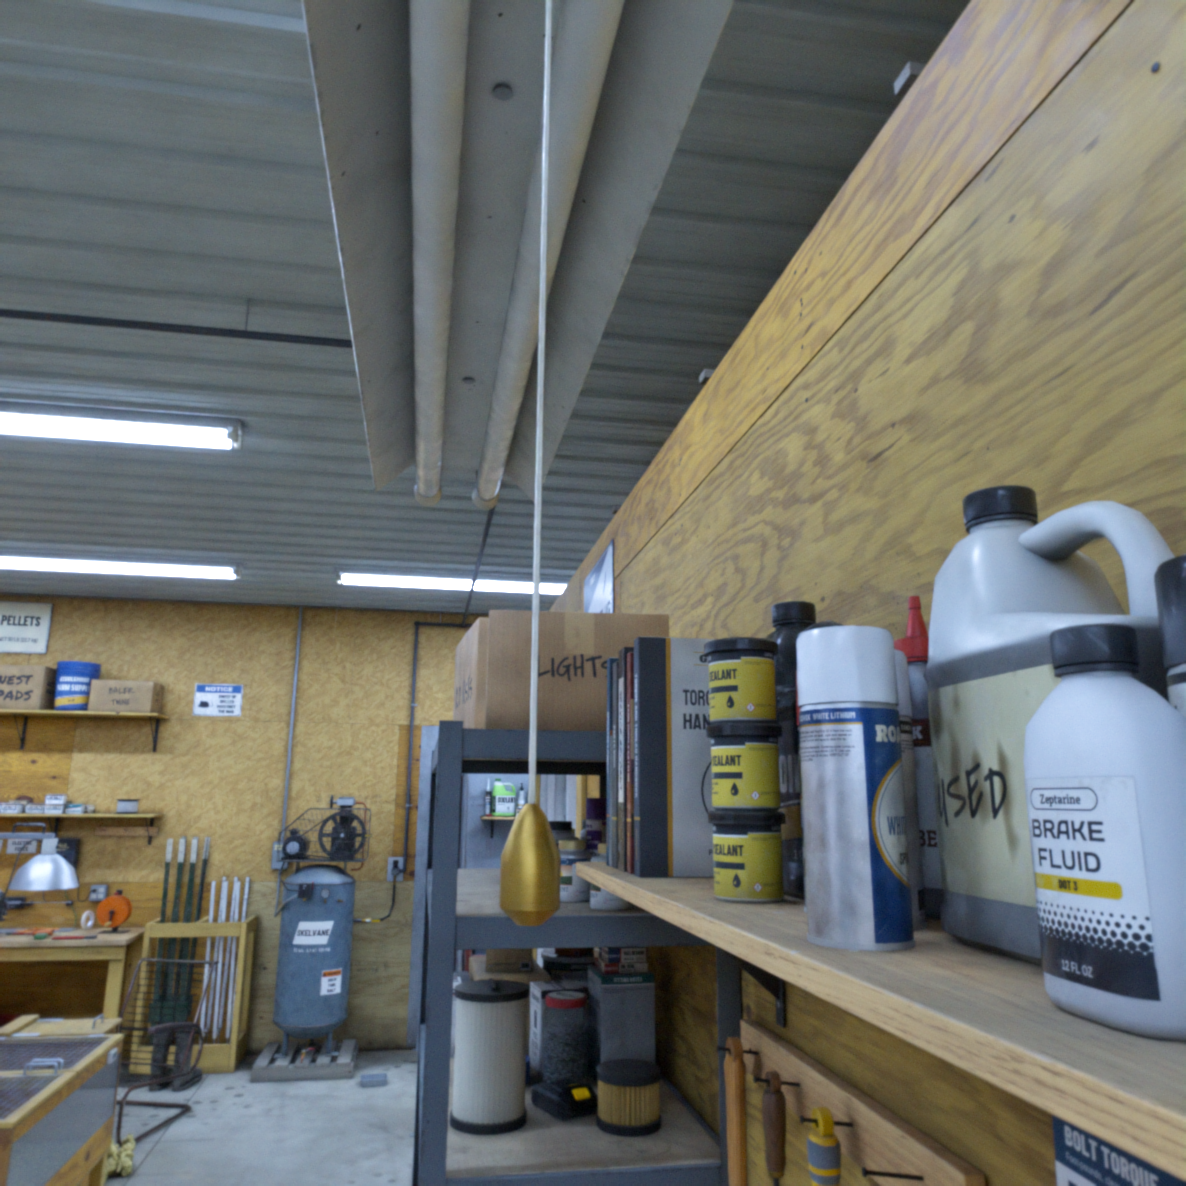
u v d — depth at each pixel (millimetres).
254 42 1915
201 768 7137
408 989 7044
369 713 7444
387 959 7065
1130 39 671
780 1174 1064
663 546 1957
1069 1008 388
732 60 1945
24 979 6623
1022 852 517
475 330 1020
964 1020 379
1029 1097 332
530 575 6419
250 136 2189
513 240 855
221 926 6501
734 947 645
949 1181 788
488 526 4841
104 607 7274
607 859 1224
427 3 542
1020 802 520
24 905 6709
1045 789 406
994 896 540
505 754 1383
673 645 1112
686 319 3000
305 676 7422
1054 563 585
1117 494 662
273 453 4204
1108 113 690
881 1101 950
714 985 1490
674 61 621
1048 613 536
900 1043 919
